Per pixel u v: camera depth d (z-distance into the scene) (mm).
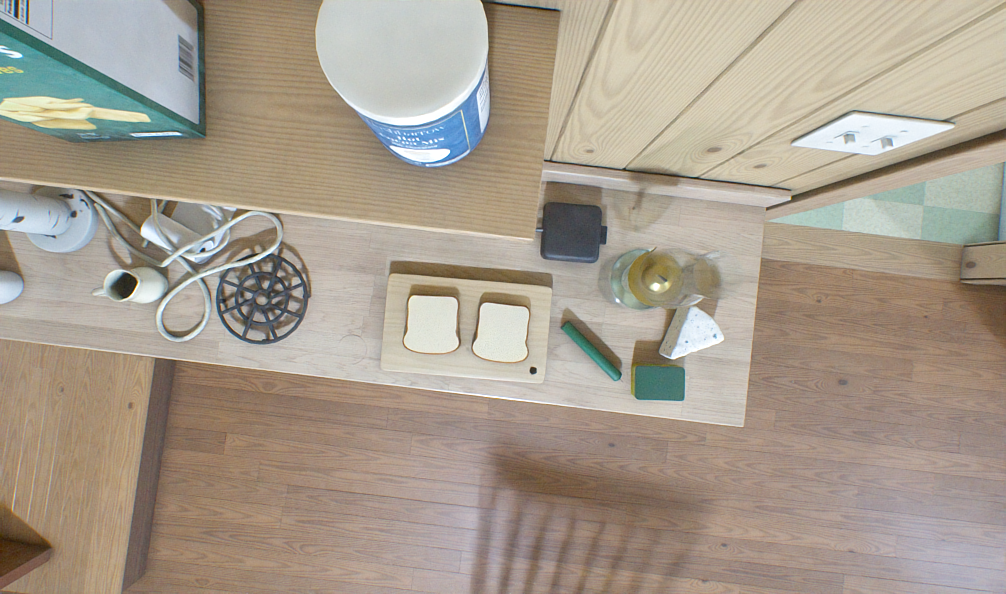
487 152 403
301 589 1777
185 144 402
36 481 1641
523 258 946
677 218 949
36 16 255
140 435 1649
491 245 946
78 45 280
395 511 1788
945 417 1805
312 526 1785
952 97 478
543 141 403
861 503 1794
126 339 938
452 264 945
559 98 594
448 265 945
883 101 503
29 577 1630
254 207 402
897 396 1807
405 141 330
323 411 1800
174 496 1788
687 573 1783
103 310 940
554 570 1782
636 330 941
